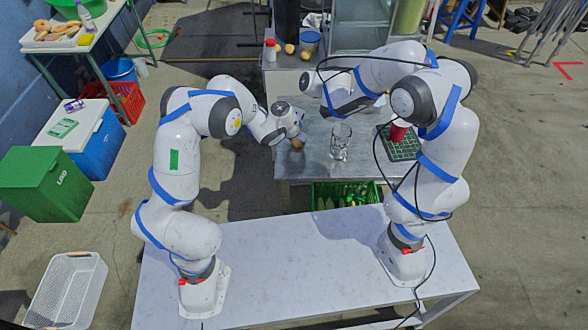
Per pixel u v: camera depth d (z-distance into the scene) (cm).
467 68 70.0
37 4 218.3
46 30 204.3
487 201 210.1
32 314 167.2
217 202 211.0
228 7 393.4
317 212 124.8
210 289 98.5
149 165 231.8
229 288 106.3
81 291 174.4
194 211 207.0
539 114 264.3
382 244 110.9
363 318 164.9
